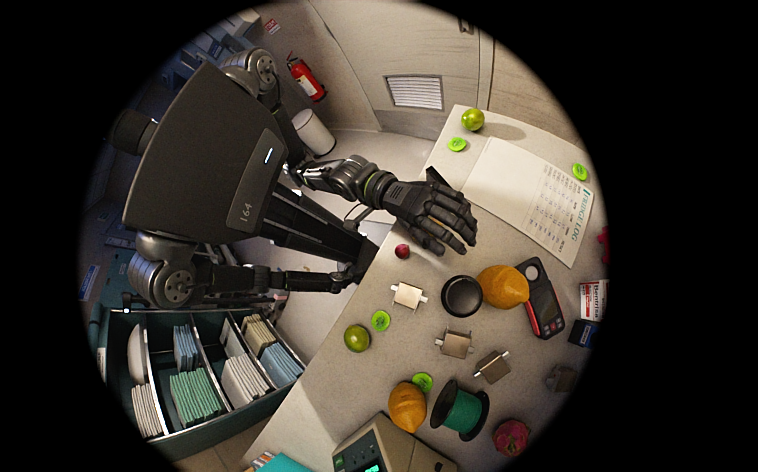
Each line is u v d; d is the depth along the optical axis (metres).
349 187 0.268
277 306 1.647
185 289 0.206
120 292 0.998
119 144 0.100
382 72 0.786
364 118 1.403
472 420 0.173
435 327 0.311
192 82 0.120
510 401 0.196
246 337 1.438
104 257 1.076
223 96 0.164
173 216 0.170
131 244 1.577
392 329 0.354
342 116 1.520
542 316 0.188
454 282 0.219
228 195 0.231
